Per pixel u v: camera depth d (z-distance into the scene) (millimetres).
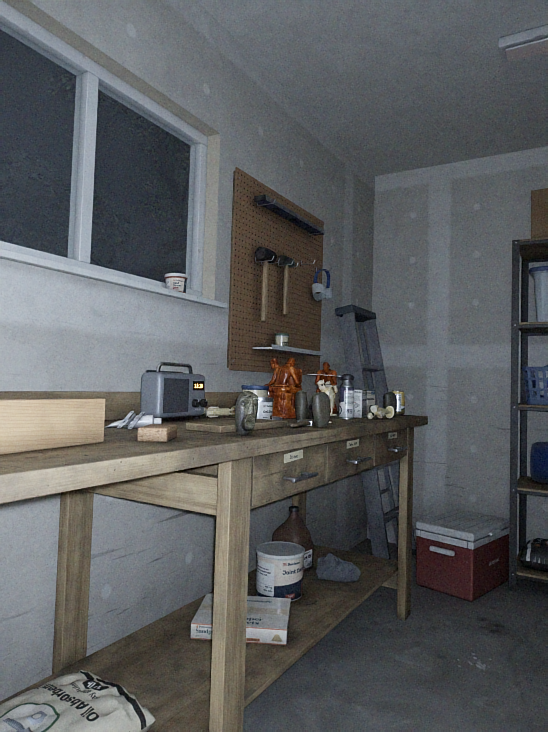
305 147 2890
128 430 1379
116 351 1751
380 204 3771
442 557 2732
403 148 3346
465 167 3492
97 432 1093
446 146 3300
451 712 1732
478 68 2488
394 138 3215
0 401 889
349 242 3411
